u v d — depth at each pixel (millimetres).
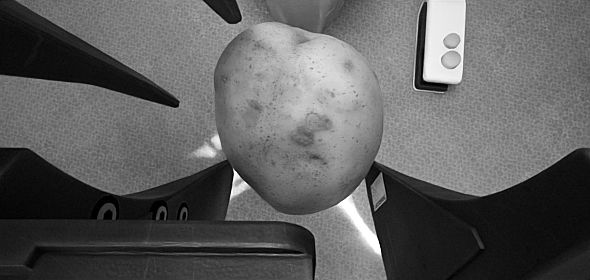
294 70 107
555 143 360
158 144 377
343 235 355
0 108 390
